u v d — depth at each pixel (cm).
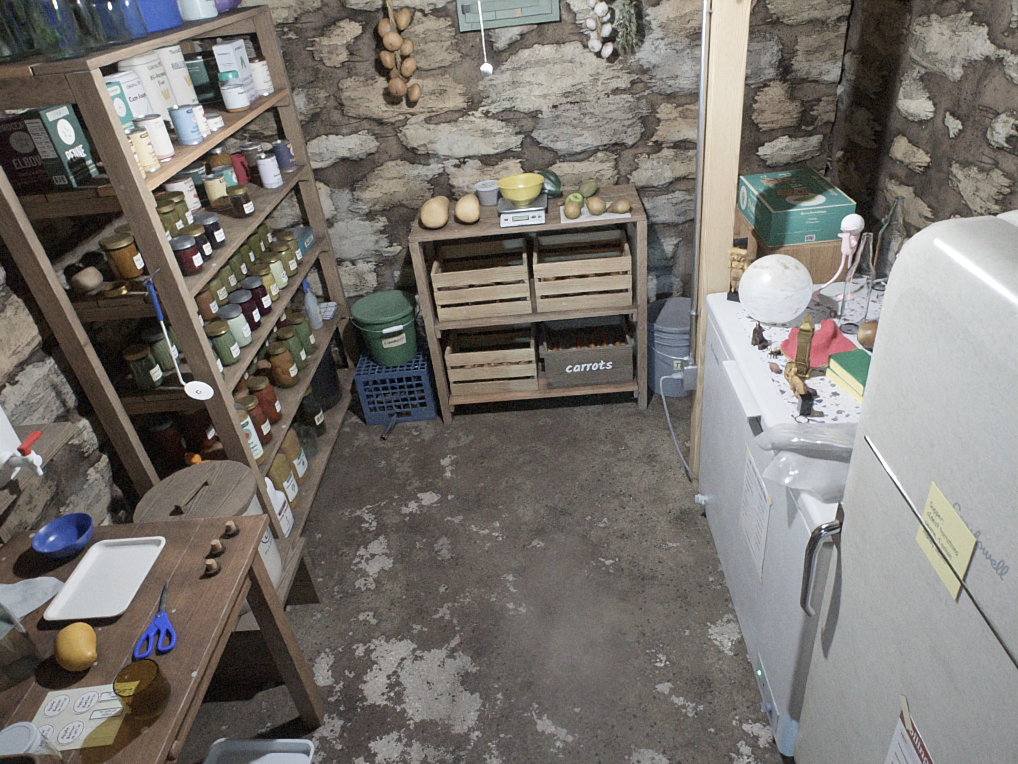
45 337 200.9
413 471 302.4
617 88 289.6
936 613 89.9
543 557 253.7
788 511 158.8
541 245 315.7
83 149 186.7
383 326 308.5
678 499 271.4
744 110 294.6
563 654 219.5
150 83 225.2
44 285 189.7
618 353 311.0
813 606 151.7
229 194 240.7
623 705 203.4
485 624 231.9
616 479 284.6
